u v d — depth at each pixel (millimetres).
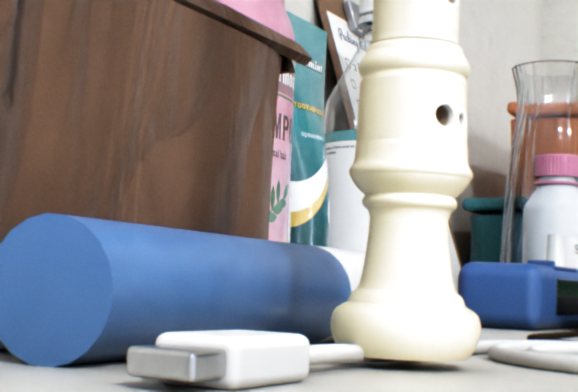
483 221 974
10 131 280
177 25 344
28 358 192
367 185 225
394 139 221
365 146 226
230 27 372
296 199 596
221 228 371
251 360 165
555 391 187
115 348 195
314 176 601
